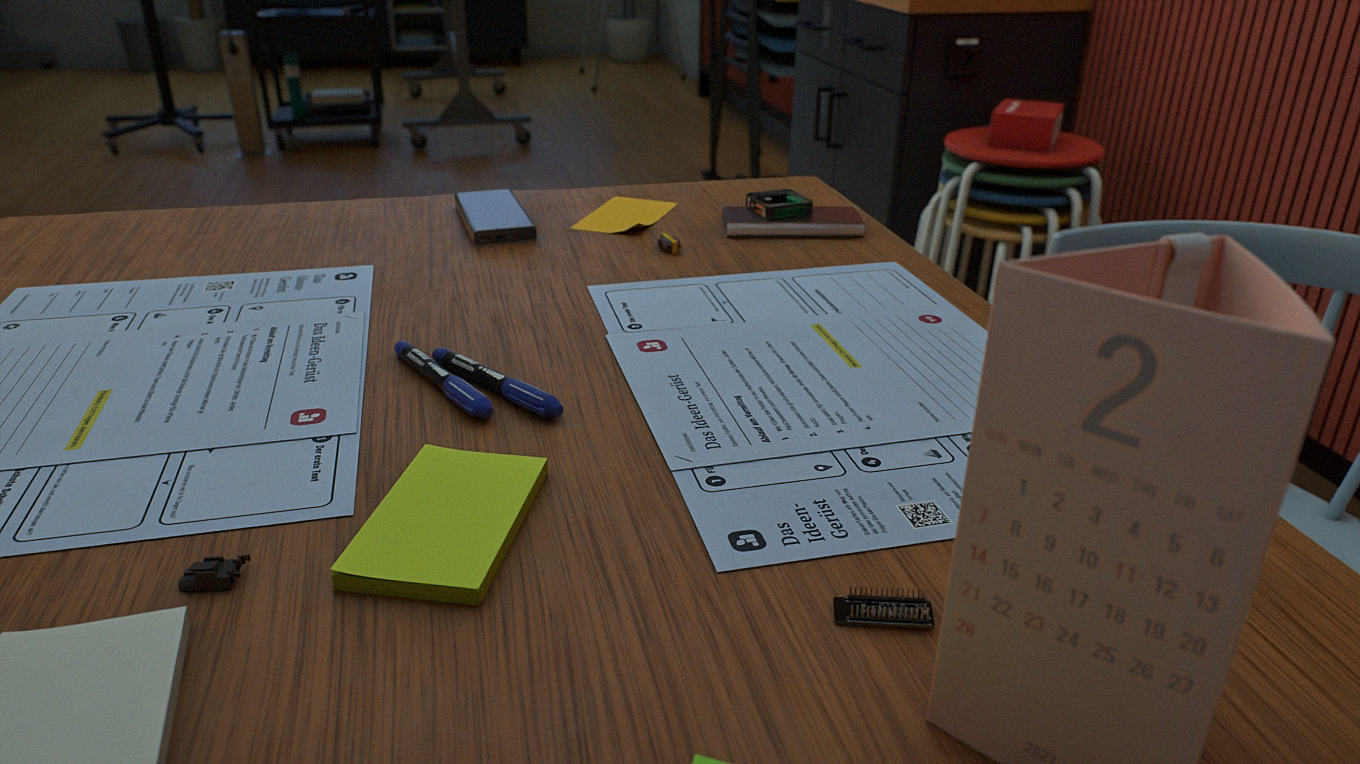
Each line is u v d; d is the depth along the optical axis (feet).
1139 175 7.099
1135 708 1.187
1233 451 1.017
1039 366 1.122
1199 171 6.534
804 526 1.835
